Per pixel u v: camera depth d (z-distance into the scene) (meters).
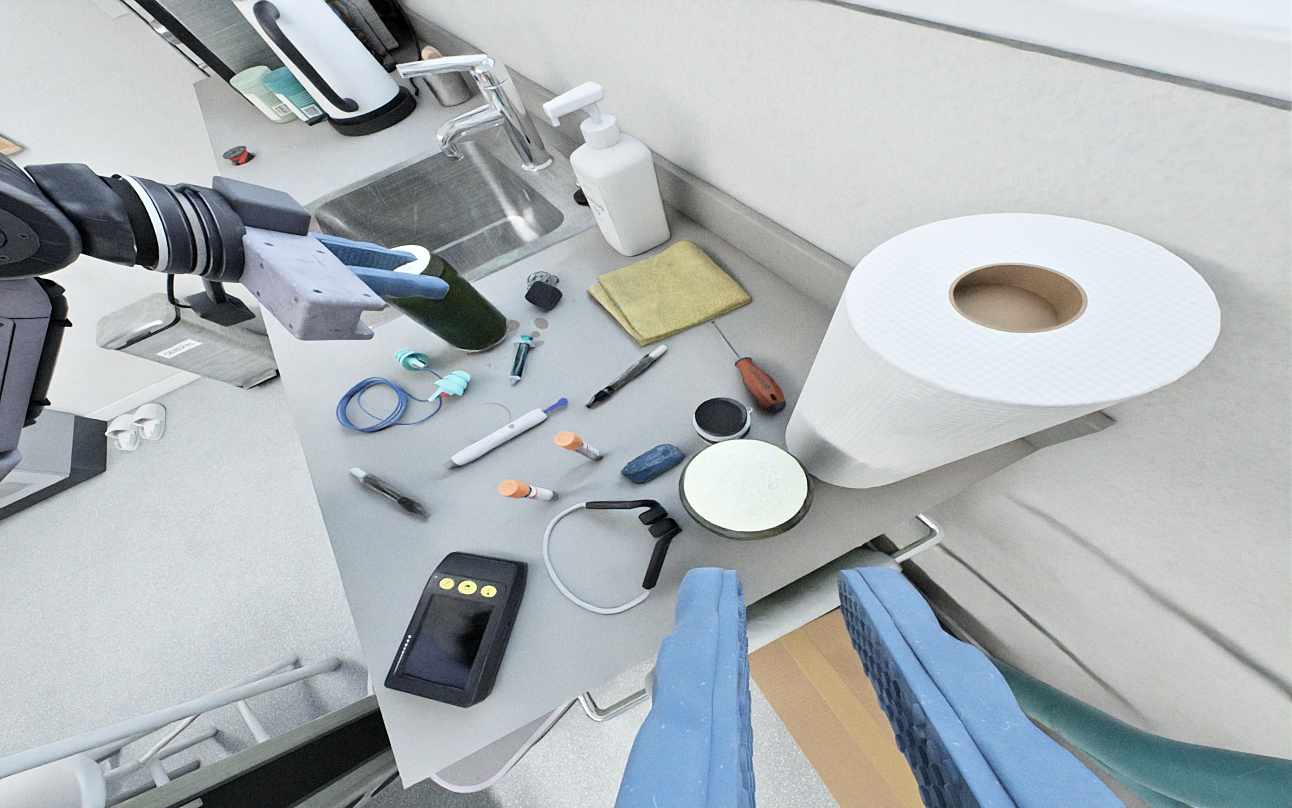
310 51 0.665
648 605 0.315
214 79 1.106
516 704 0.300
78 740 0.722
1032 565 0.481
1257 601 0.278
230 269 0.243
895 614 0.074
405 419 0.443
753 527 0.205
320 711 1.135
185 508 1.551
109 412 1.835
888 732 0.571
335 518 0.401
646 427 0.387
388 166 0.711
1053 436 0.297
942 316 0.142
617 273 0.468
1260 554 0.253
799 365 0.389
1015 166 0.211
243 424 1.704
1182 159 0.164
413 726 0.305
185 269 0.233
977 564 0.604
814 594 0.376
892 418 0.168
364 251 0.315
